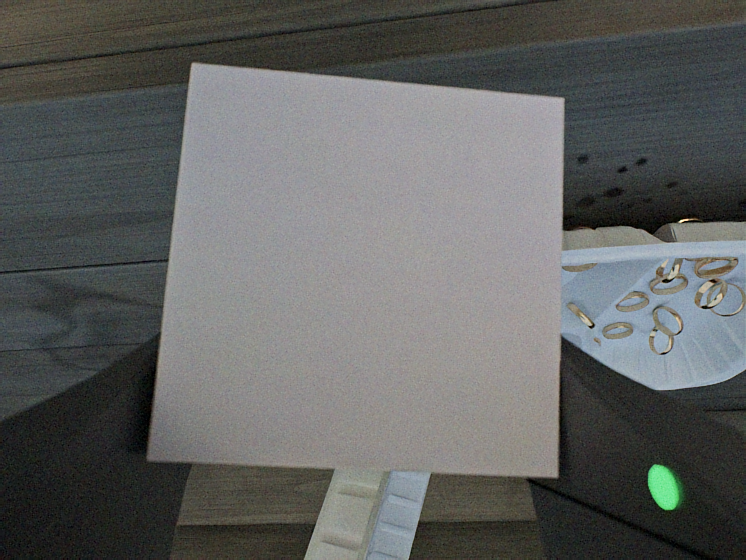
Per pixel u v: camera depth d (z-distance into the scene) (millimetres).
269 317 75
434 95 81
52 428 58
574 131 195
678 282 290
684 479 50
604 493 65
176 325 74
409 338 76
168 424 72
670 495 52
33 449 54
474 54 165
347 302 76
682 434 57
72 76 186
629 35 160
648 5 164
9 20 214
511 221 80
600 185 223
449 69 170
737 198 232
